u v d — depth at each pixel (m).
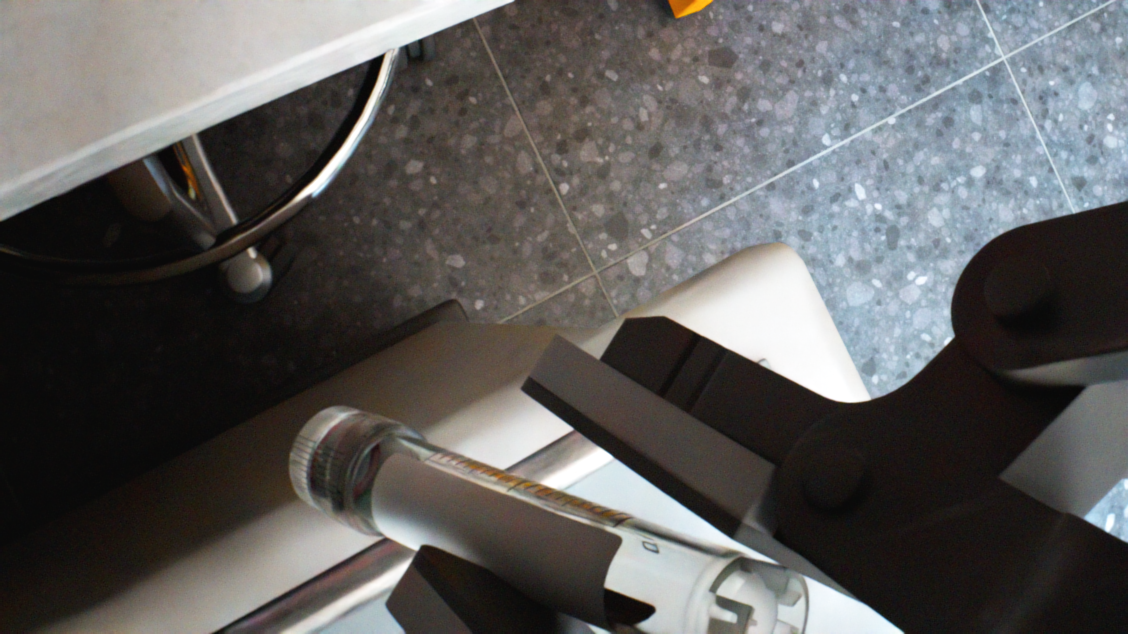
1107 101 1.508
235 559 0.215
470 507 0.111
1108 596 0.058
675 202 1.188
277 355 0.968
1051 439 0.079
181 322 0.930
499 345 0.505
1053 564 0.062
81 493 0.713
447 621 0.091
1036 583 0.062
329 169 0.802
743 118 1.243
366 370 0.721
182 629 0.206
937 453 0.076
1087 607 0.059
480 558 0.109
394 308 1.029
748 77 1.254
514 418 0.250
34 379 0.856
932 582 0.070
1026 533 0.069
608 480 0.256
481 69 1.109
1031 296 0.077
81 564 0.403
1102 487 0.086
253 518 0.228
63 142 0.194
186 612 0.207
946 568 0.070
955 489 0.073
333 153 0.805
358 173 1.033
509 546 0.107
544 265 1.108
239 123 0.985
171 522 0.410
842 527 0.076
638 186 1.171
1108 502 1.400
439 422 0.248
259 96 0.229
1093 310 0.076
